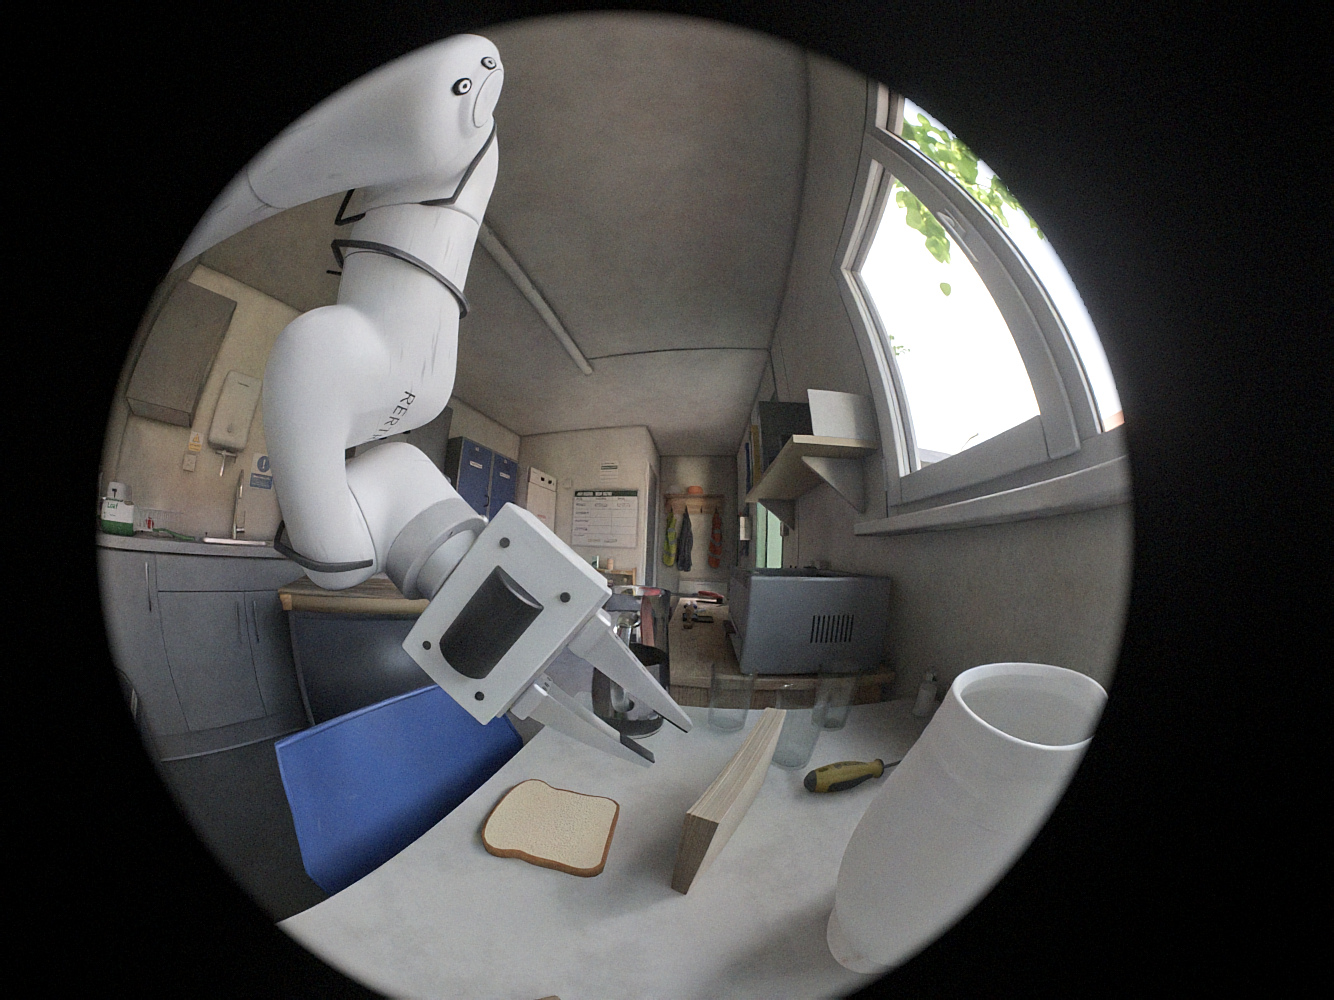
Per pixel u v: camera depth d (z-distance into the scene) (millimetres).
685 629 1004
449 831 166
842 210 395
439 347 134
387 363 110
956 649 292
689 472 4235
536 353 1944
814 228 604
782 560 1661
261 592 704
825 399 665
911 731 257
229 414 609
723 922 86
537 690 177
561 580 170
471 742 365
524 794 231
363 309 91
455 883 109
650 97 267
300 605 646
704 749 341
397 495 160
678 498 4237
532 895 116
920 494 432
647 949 69
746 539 2820
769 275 1066
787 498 1435
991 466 222
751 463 1411
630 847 180
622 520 3256
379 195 56
